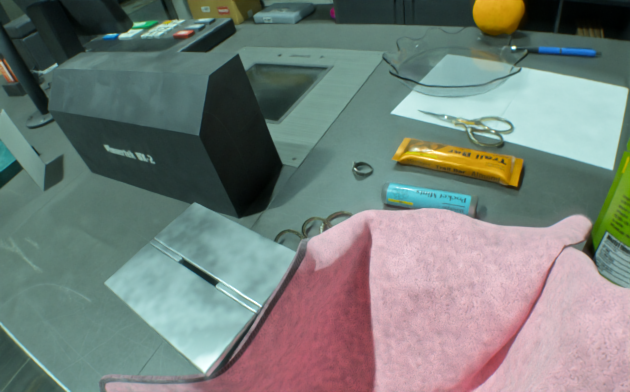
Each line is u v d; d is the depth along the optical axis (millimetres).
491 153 365
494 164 350
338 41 673
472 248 211
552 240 198
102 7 595
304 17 2088
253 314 172
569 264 172
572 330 138
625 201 201
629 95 420
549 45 540
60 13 628
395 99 495
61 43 646
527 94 452
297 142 461
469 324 192
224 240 209
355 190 381
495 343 190
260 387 191
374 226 228
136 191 445
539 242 200
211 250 205
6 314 336
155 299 187
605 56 494
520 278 189
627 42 516
